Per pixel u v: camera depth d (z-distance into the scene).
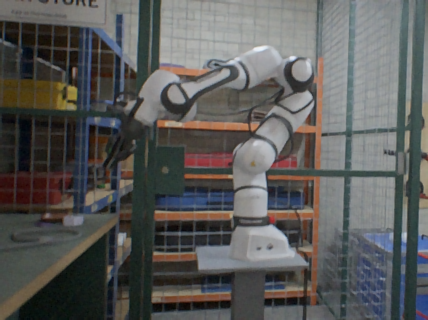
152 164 1.874
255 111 3.696
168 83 1.569
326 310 3.633
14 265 1.014
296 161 3.743
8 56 2.411
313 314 3.538
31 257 1.087
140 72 1.858
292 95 1.767
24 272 0.963
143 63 1.860
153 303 3.672
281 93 1.802
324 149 3.852
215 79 1.608
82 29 1.904
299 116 1.771
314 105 4.158
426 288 2.997
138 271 1.858
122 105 1.590
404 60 2.124
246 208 1.706
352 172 2.068
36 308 1.692
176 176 1.895
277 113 1.752
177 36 3.906
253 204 1.709
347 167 3.144
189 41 3.928
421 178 4.404
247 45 4.040
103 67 3.215
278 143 1.730
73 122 2.891
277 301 3.808
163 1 3.880
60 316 1.710
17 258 1.074
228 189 3.885
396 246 2.117
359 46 4.276
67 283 1.715
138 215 1.857
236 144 4.021
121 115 1.567
